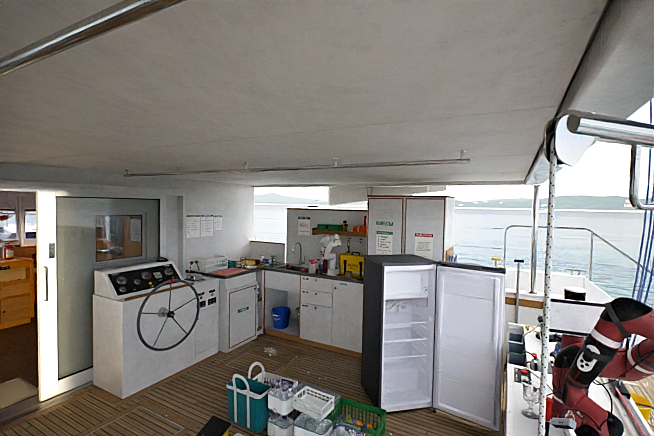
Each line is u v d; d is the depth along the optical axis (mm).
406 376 3184
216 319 4038
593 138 609
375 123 1218
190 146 1798
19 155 2302
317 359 3940
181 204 4211
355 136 1456
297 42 619
